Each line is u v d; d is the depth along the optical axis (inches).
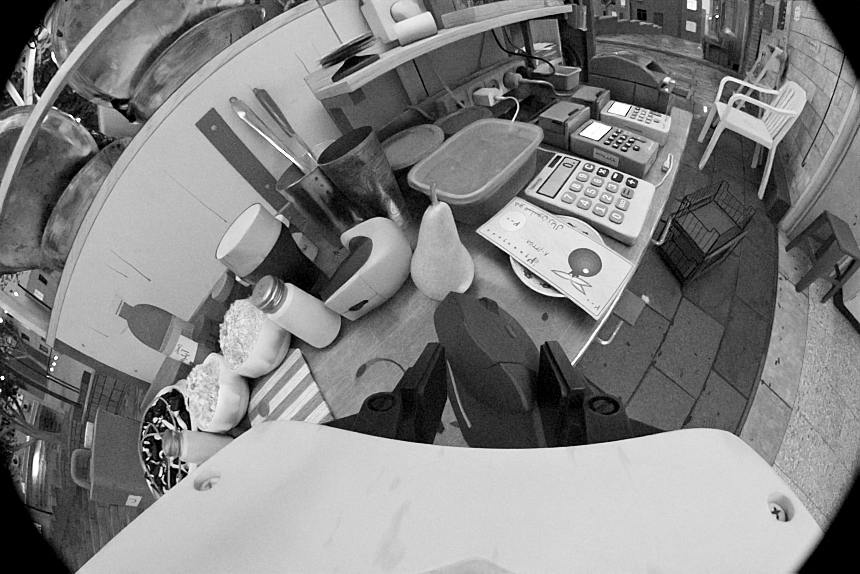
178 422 9.15
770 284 22.35
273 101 10.92
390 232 10.32
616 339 34.69
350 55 9.36
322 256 15.27
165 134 7.97
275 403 10.31
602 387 31.89
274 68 10.37
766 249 25.10
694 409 22.85
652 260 38.27
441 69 17.40
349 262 10.07
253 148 12.53
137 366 11.42
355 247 10.89
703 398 22.82
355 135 10.66
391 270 10.14
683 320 30.50
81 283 6.28
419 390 2.89
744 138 38.36
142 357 11.69
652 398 27.35
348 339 11.07
